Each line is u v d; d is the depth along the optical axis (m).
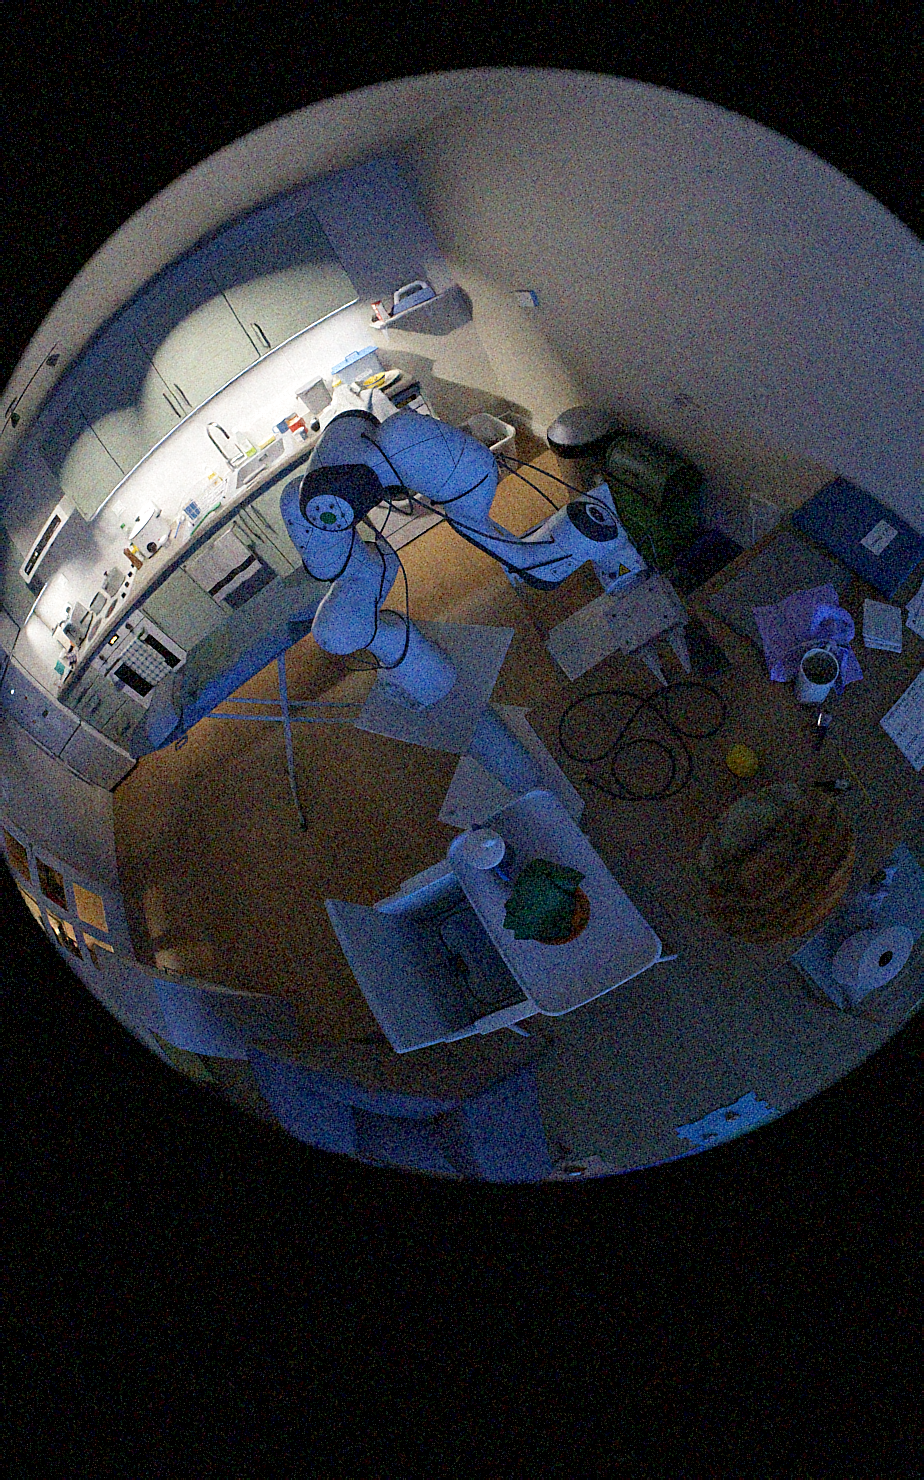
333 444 0.584
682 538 1.879
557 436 1.916
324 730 2.141
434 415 2.326
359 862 1.671
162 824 2.120
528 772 1.578
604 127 0.645
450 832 1.648
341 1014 1.249
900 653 0.756
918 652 0.735
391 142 1.188
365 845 1.711
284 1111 0.440
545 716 0.985
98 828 2.084
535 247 1.495
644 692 0.941
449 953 0.885
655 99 0.365
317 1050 0.728
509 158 1.058
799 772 0.726
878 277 0.480
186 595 2.172
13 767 1.354
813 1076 0.515
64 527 1.836
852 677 0.777
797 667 0.816
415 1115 0.508
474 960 0.866
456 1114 0.480
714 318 1.085
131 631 2.064
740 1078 0.706
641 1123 0.685
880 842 0.574
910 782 0.605
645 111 0.466
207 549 2.043
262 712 2.367
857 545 0.895
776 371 1.030
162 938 1.600
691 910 0.656
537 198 1.202
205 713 1.204
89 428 1.457
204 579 2.120
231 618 1.459
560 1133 0.730
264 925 1.575
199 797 2.151
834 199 0.363
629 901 0.684
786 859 0.639
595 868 0.752
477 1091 0.557
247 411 2.242
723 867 0.659
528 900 0.705
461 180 1.385
